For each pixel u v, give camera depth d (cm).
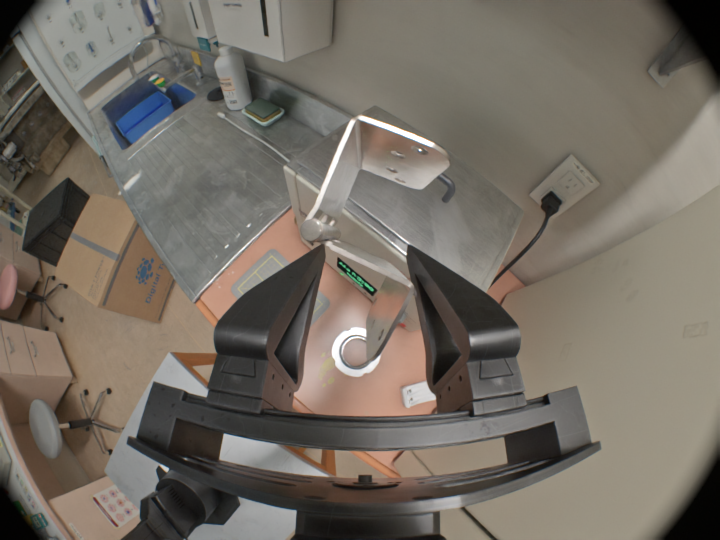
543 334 29.7
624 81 13.0
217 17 31.4
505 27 19.6
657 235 15.4
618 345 15.5
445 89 34.3
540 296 36.9
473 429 5.5
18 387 45.4
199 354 58.0
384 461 39.3
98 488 49.5
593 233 31.7
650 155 15.8
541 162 31.8
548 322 30.3
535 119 27.4
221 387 6.4
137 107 85.2
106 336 110.7
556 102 22.9
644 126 14.3
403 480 6.9
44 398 66.3
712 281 6.2
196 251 50.1
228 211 54.0
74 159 155.8
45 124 109.3
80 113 66.6
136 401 101.4
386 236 27.0
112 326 113.6
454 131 40.0
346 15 31.8
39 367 64.8
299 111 61.9
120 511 49.1
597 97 17.6
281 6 24.7
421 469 30.0
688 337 7.4
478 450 24.1
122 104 77.9
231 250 51.0
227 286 48.1
